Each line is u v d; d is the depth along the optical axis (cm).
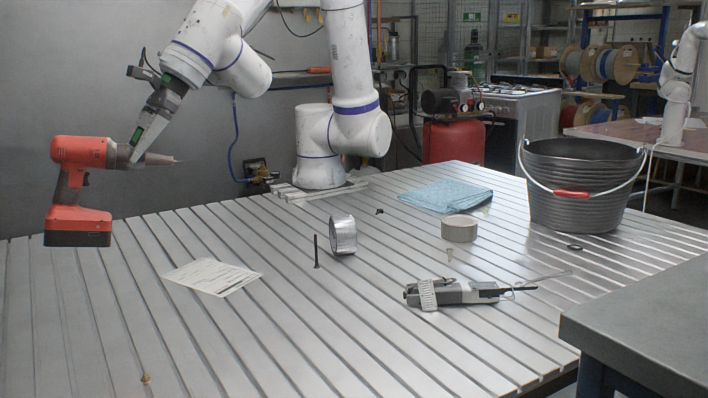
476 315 112.3
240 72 120.2
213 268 135.5
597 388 78.4
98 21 222.4
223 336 106.4
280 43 275.1
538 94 355.4
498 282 125.3
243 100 272.0
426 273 130.7
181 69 108.4
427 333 104.8
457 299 114.6
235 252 145.9
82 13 218.7
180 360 97.6
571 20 745.7
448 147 291.3
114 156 106.0
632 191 447.2
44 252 147.8
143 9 230.1
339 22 160.9
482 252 142.4
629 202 419.3
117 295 122.5
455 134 288.4
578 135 311.1
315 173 189.1
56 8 213.7
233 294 121.9
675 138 267.1
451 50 564.9
